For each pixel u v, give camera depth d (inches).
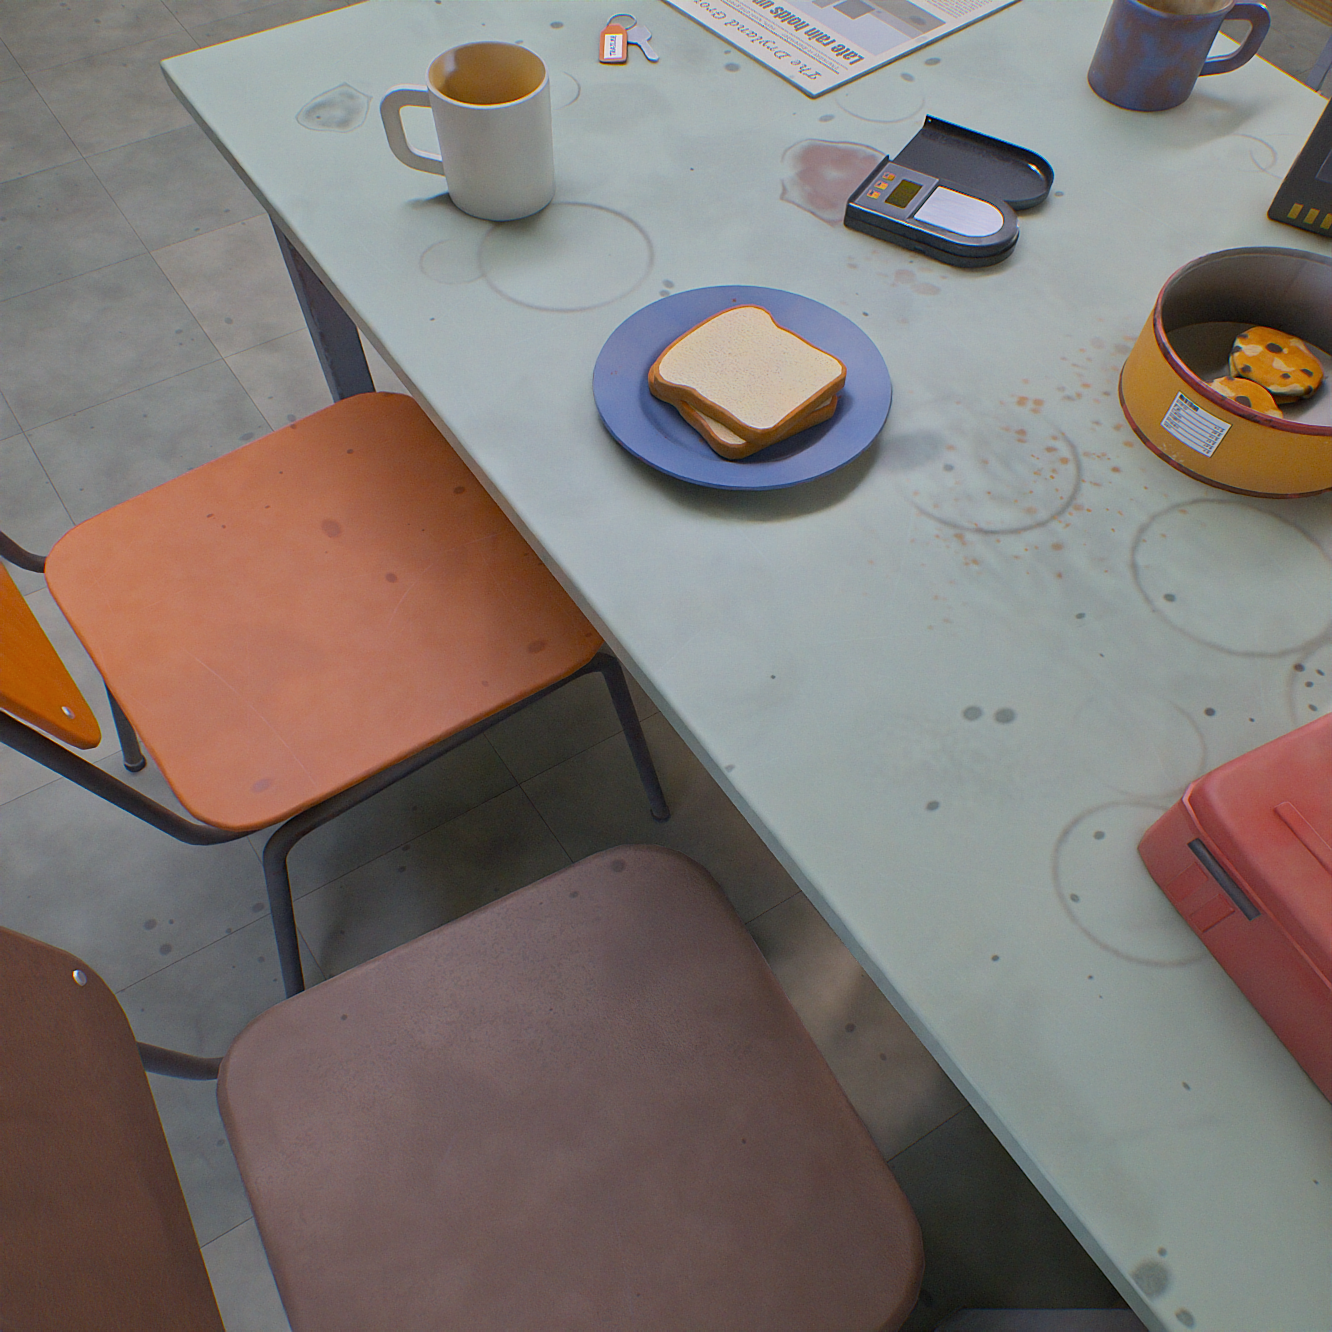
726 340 29.81
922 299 32.61
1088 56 38.96
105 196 77.88
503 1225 30.43
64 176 78.84
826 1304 29.67
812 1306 29.64
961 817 24.43
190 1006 50.40
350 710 38.23
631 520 28.29
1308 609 27.43
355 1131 31.53
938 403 30.56
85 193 77.98
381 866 53.93
